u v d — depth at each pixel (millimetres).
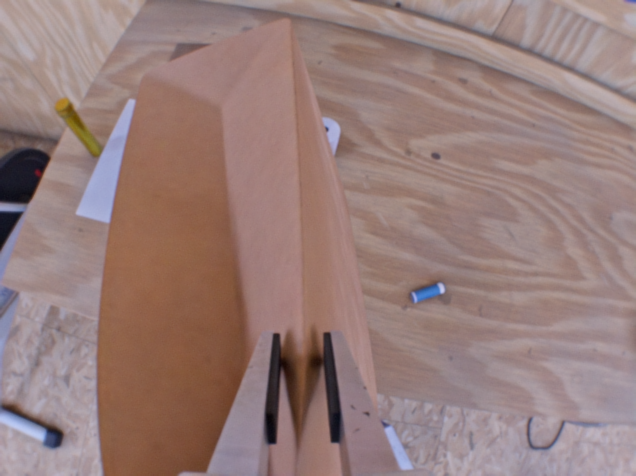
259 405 79
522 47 622
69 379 1176
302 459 84
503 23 588
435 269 538
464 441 1223
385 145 592
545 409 487
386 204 562
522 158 611
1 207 930
